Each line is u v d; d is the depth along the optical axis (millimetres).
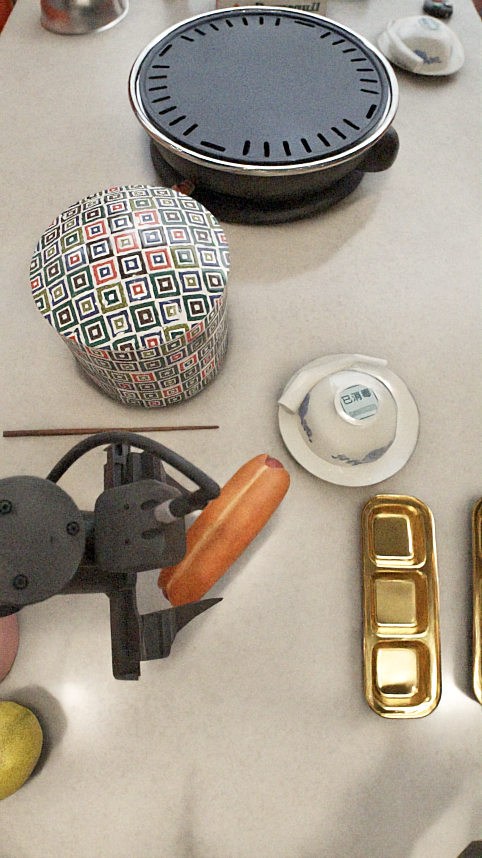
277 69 580
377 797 403
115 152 672
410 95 720
